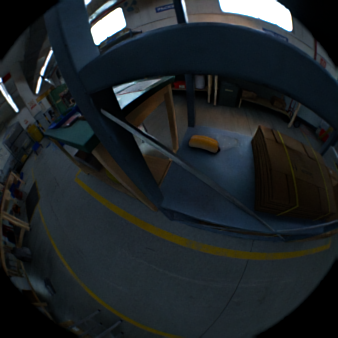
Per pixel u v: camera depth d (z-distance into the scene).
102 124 0.100
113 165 0.319
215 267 0.481
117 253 0.624
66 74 0.051
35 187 1.251
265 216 0.250
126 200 0.907
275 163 0.245
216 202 0.326
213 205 0.322
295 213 0.175
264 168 0.281
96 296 0.321
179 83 1.864
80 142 0.203
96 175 0.875
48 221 0.792
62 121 0.389
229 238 0.590
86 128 0.243
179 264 0.544
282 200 0.177
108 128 0.108
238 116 1.433
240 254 0.489
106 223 0.789
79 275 0.438
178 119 1.540
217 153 0.445
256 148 0.378
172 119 0.685
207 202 0.332
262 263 0.373
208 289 0.376
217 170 0.396
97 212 0.859
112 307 0.269
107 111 0.093
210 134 0.523
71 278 0.387
